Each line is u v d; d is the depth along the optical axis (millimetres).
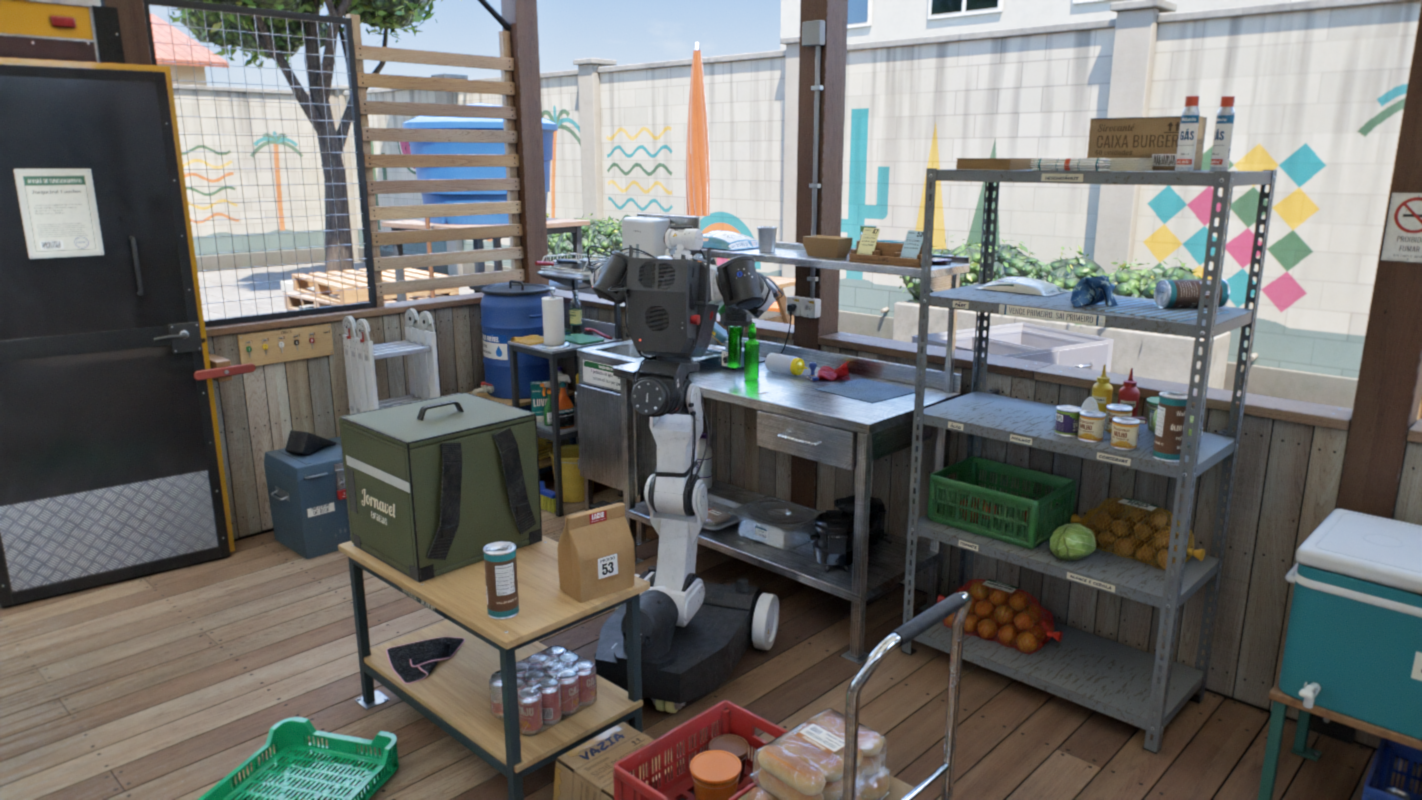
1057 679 3119
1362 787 2744
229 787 2688
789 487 4371
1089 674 3149
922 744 2943
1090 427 2913
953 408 3315
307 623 3703
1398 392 2701
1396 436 2723
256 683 3281
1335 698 2461
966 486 3248
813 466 4234
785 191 9775
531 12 5151
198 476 4157
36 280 3670
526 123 5246
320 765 2821
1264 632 3073
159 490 4073
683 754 2484
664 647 3078
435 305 5026
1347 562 2387
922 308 3173
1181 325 2626
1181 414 2698
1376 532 2557
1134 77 7285
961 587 3520
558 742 2662
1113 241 7613
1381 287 2684
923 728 3026
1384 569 2337
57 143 3628
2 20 3557
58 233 3677
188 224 3986
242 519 4509
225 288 13095
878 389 3646
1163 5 7119
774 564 3636
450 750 2912
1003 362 3562
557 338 4640
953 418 3188
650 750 2386
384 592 3967
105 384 3877
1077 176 2747
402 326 4930
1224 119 2606
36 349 3711
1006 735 2991
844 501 3802
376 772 2711
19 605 3849
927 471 3843
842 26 3848
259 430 4495
